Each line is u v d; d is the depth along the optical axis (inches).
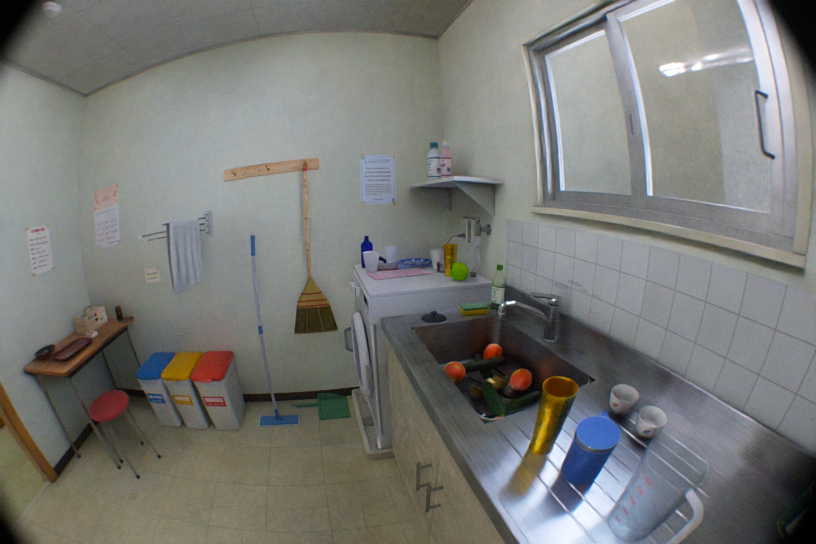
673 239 18.51
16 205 19.44
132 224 51.70
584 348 31.61
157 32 29.09
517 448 18.89
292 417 66.35
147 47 32.13
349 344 75.16
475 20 41.53
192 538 26.02
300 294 69.00
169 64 42.44
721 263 13.17
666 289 19.74
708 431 12.33
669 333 19.28
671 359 18.75
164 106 46.29
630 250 24.22
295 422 64.57
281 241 64.91
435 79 63.40
